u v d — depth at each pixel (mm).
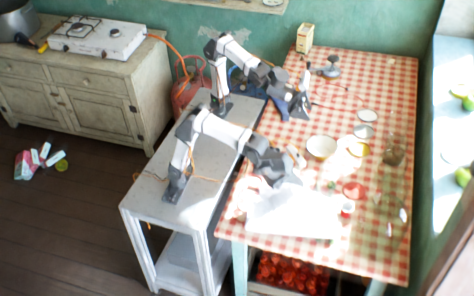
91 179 2776
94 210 2598
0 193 2724
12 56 2563
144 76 2551
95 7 2751
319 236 1483
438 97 1728
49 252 2404
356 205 1623
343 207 1596
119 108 2626
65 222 2545
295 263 2142
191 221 1610
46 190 2726
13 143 3047
